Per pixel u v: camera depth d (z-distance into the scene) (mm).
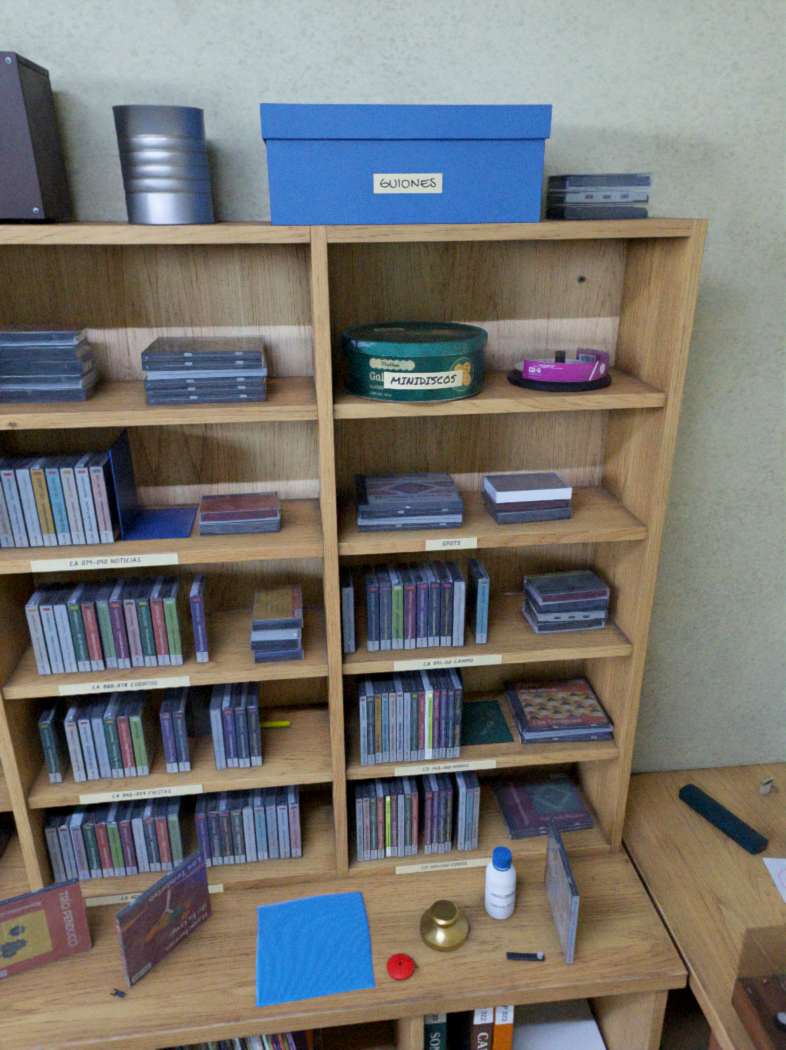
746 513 1289
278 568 1223
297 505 1154
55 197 909
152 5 937
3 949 1076
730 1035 1016
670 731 1447
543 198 1067
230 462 1149
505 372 1124
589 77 1018
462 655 1116
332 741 1136
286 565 1223
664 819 1355
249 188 1021
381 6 962
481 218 886
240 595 1233
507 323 1117
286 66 975
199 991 1071
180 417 940
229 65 968
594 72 1016
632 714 1179
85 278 1033
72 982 1087
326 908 1189
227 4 944
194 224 902
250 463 1153
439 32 980
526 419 1176
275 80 979
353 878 1241
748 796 1407
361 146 844
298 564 1224
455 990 1069
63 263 1023
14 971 1095
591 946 1130
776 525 1304
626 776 1224
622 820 1258
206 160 908
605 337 1141
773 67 1039
